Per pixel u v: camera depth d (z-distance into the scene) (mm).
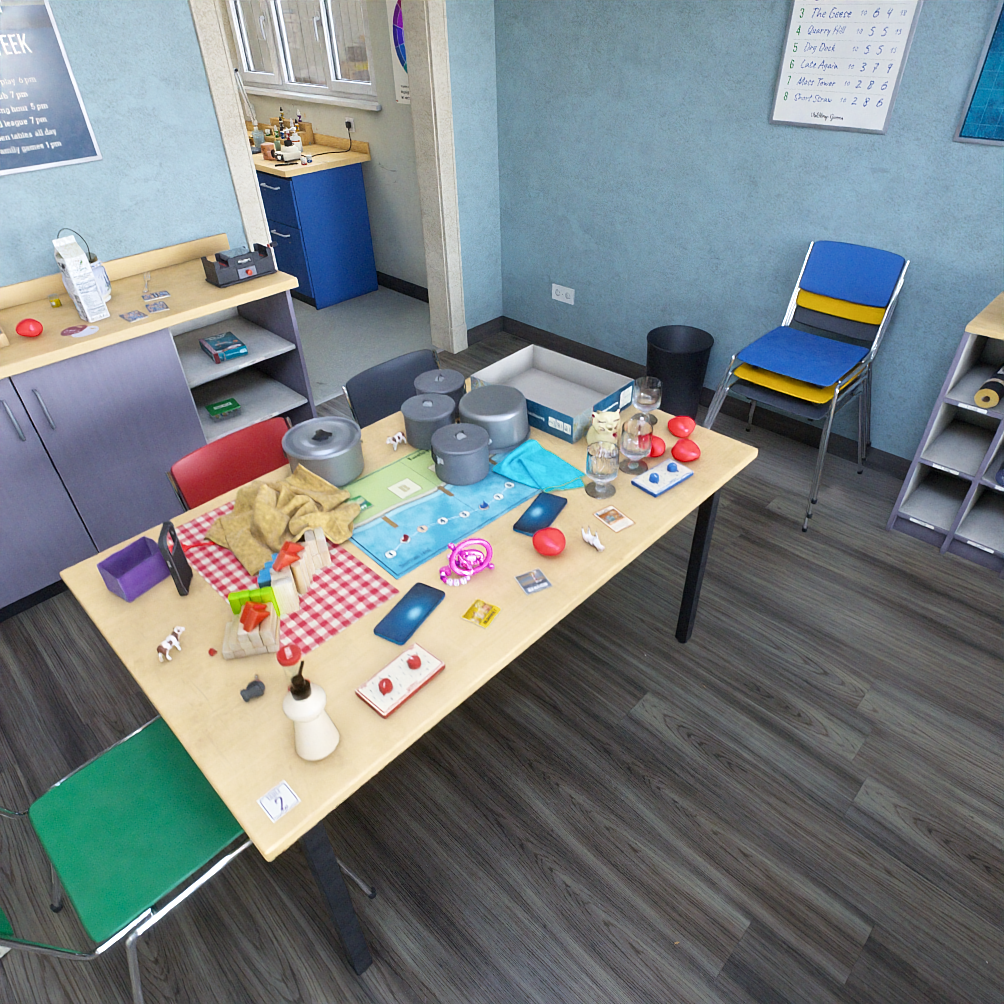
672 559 2612
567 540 1568
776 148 2750
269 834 1038
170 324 2344
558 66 3274
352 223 4663
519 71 3440
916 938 1566
